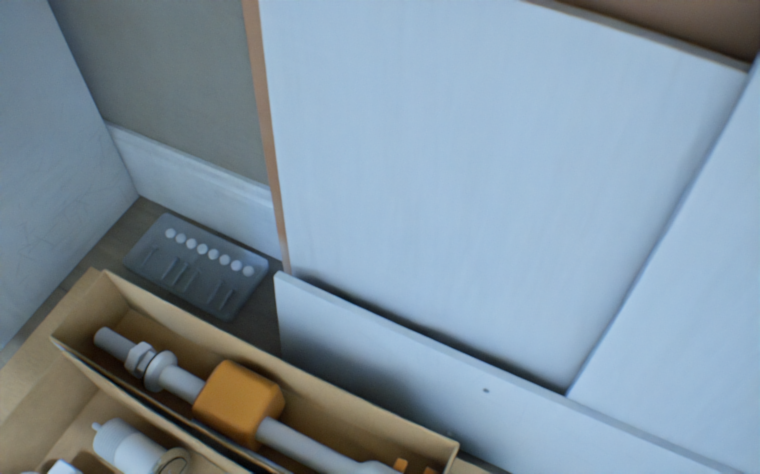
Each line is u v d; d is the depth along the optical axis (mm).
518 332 454
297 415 524
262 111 469
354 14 322
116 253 714
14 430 446
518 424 493
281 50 367
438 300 475
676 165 290
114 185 717
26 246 616
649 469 449
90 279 616
